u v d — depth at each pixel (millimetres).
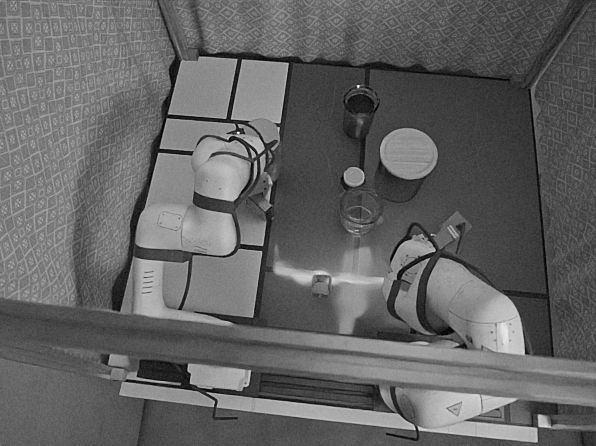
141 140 1275
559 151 1249
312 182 1314
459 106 1398
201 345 365
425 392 620
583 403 357
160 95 1388
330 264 1227
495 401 620
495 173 1316
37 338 362
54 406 1126
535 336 1152
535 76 1366
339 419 1094
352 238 1252
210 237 790
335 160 1338
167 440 1746
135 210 1572
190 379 1012
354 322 1172
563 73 1263
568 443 1719
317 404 1104
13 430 966
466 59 1408
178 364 1103
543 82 1355
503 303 606
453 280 678
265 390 1079
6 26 710
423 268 748
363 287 1204
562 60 1252
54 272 912
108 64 1054
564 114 1211
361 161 1335
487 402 618
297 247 1246
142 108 1253
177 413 1780
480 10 1225
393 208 1282
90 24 955
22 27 744
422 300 719
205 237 791
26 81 775
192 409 1785
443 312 671
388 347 356
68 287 965
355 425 1756
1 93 712
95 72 984
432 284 708
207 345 365
